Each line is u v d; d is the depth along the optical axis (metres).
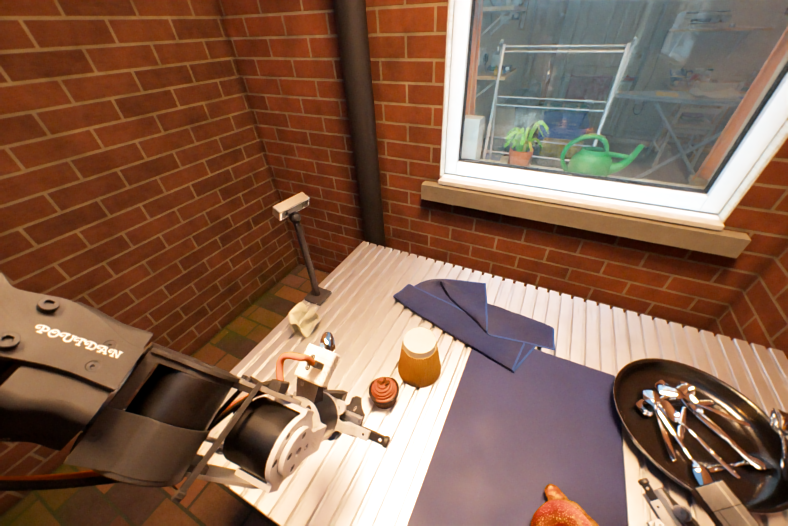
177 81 1.263
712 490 0.318
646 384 0.669
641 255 1.159
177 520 1.094
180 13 1.213
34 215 1.000
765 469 0.538
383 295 0.916
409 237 1.625
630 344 0.755
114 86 1.094
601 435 0.590
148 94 1.188
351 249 1.896
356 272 1.005
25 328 0.165
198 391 0.219
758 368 0.693
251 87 1.502
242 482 0.243
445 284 0.909
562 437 0.590
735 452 0.561
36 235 1.015
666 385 0.646
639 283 1.226
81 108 1.034
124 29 1.079
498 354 0.728
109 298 1.244
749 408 0.596
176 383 0.214
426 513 0.504
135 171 1.213
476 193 1.262
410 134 1.282
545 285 1.427
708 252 1.016
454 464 0.559
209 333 1.711
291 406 0.274
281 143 1.633
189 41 1.265
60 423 0.171
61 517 1.111
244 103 1.549
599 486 0.526
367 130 1.239
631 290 1.257
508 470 0.549
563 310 0.848
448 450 0.578
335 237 1.896
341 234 1.854
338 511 0.521
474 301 0.866
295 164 1.678
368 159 1.313
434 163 1.311
